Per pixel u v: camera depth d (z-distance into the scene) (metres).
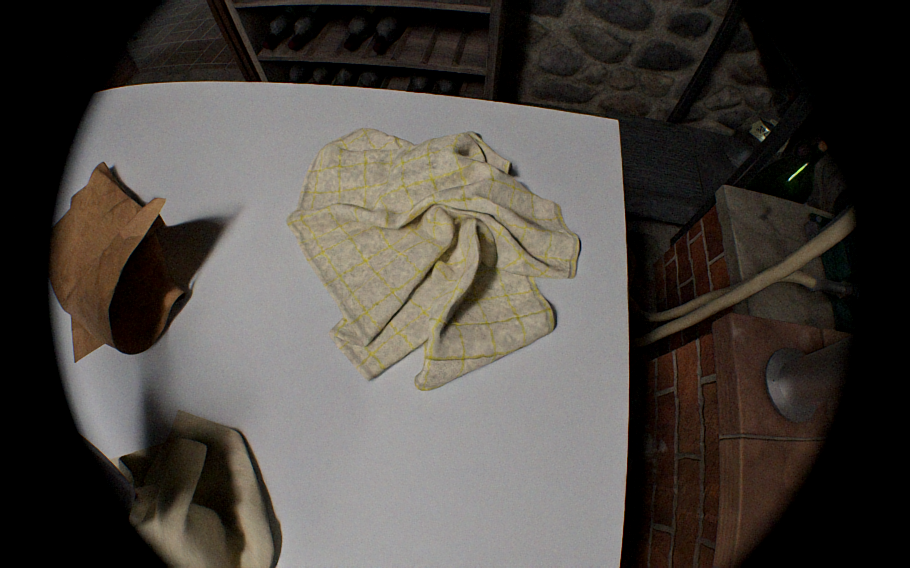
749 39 1.067
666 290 1.095
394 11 1.151
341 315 0.326
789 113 0.694
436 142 0.356
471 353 0.283
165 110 0.460
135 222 0.294
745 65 1.162
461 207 0.328
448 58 1.137
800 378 0.394
